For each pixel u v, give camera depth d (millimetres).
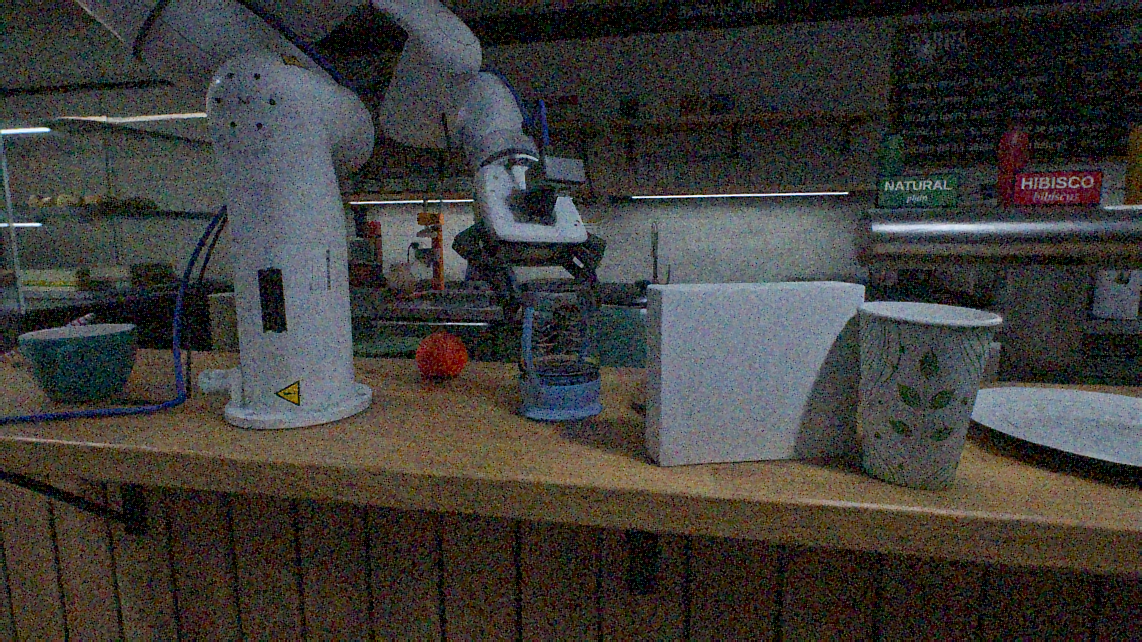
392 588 746
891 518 347
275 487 432
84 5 491
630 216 2842
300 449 446
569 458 424
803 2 2568
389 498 414
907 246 702
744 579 652
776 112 2443
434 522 721
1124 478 383
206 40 484
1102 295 1998
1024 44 2425
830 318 408
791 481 382
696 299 394
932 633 619
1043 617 595
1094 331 1963
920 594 616
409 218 3071
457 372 657
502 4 2693
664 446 405
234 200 486
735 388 406
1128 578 575
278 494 432
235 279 504
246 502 774
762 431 413
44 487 690
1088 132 2421
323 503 750
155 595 826
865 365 384
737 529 367
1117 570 327
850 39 2561
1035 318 690
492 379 653
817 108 2623
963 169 2540
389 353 811
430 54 558
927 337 346
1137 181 757
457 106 616
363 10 2751
